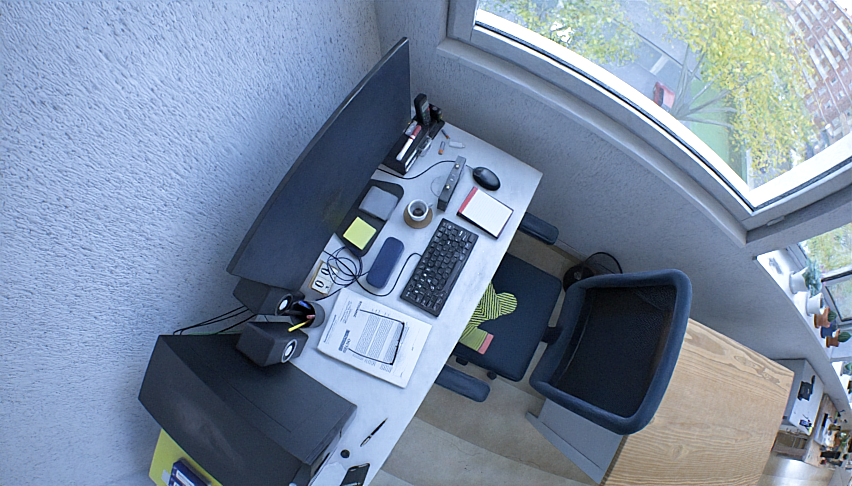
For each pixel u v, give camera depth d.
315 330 0.926
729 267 0.947
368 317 0.929
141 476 0.579
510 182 1.070
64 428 0.264
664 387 0.567
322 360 0.904
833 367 0.629
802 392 0.791
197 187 0.621
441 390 1.573
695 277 1.181
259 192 0.878
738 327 1.239
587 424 0.976
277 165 0.898
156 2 0.269
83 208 0.320
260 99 0.676
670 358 0.589
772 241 0.664
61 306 0.297
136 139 0.393
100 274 0.402
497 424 1.531
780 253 0.782
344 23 0.780
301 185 0.596
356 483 0.687
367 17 0.854
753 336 1.185
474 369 1.607
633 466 0.686
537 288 1.255
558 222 1.553
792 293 0.735
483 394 0.940
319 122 0.987
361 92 0.610
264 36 0.559
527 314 1.230
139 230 0.488
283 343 0.728
